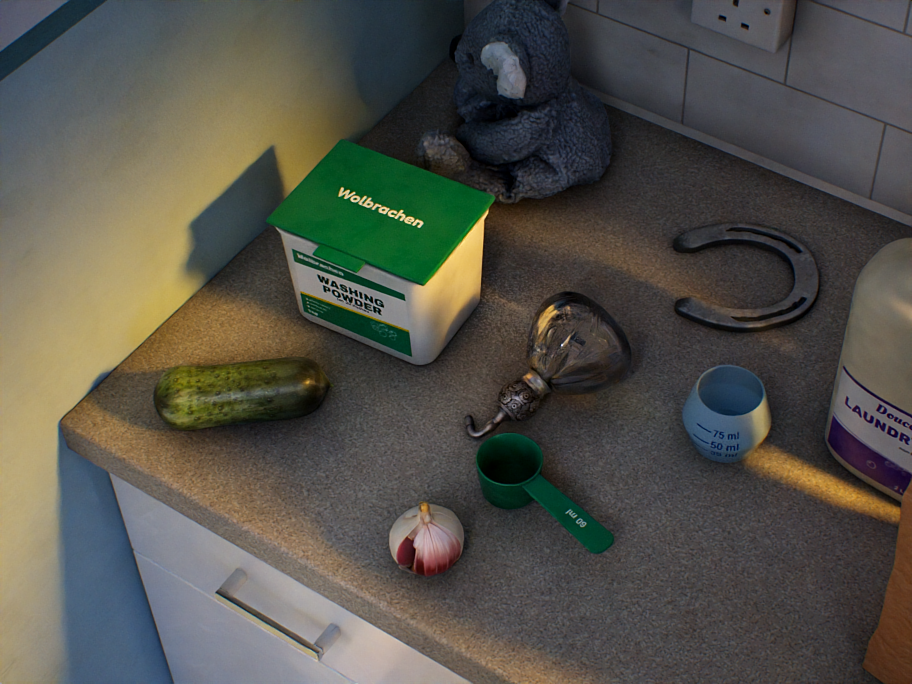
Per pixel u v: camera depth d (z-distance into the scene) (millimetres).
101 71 1291
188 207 1464
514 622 1285
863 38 1460
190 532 1473
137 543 1564
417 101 1698
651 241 1556
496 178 1586
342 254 1383
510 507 1352
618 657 1262
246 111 1479
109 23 1276
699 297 1506
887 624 1180
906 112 1485
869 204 1576
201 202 1478
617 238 1559
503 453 1374
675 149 1639
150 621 1710
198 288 1531
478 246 1441
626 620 1283
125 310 1448
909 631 1160
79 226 1347
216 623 1579
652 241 1556
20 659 1536
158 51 1340
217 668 1657
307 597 1418
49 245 1325
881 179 1552
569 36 1666
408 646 1364
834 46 1484
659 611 1288
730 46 1553
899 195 1552
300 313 1507
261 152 1526
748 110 1592
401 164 1452
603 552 1326
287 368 1396
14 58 1205
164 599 1618
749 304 1499
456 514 1354
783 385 1435
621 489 1366
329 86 1577
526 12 1494
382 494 1370
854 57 1479
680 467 1380
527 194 1574
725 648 1264
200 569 1516
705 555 1321
